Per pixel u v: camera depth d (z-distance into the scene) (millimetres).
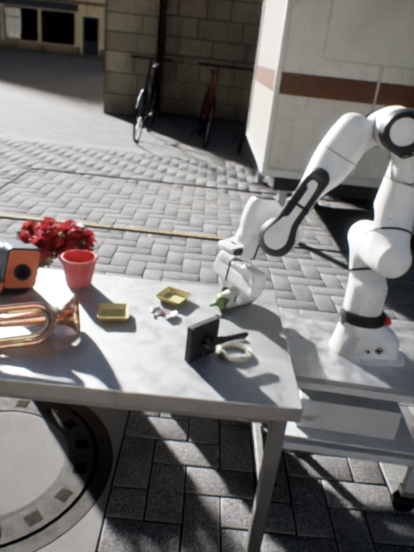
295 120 3487
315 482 1630
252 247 1449
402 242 1327
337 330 1536
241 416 1148
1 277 1455
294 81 3386
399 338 1654
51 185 4513
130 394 1132
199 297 1597
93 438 1715
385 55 3304
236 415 1147
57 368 1181
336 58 3319
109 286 1603
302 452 1752
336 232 4104
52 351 1242
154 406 1143
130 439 1722
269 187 5316
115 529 1398
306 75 3370
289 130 3514
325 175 1297
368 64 3338
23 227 1908
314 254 3575
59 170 5002
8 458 1592
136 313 1461
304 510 1523
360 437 1520
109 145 6512
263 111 4073
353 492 1608
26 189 4318
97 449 1671
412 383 1420
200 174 5521
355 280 1460
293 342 1560
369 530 1488
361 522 1505
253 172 5899
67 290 1548
